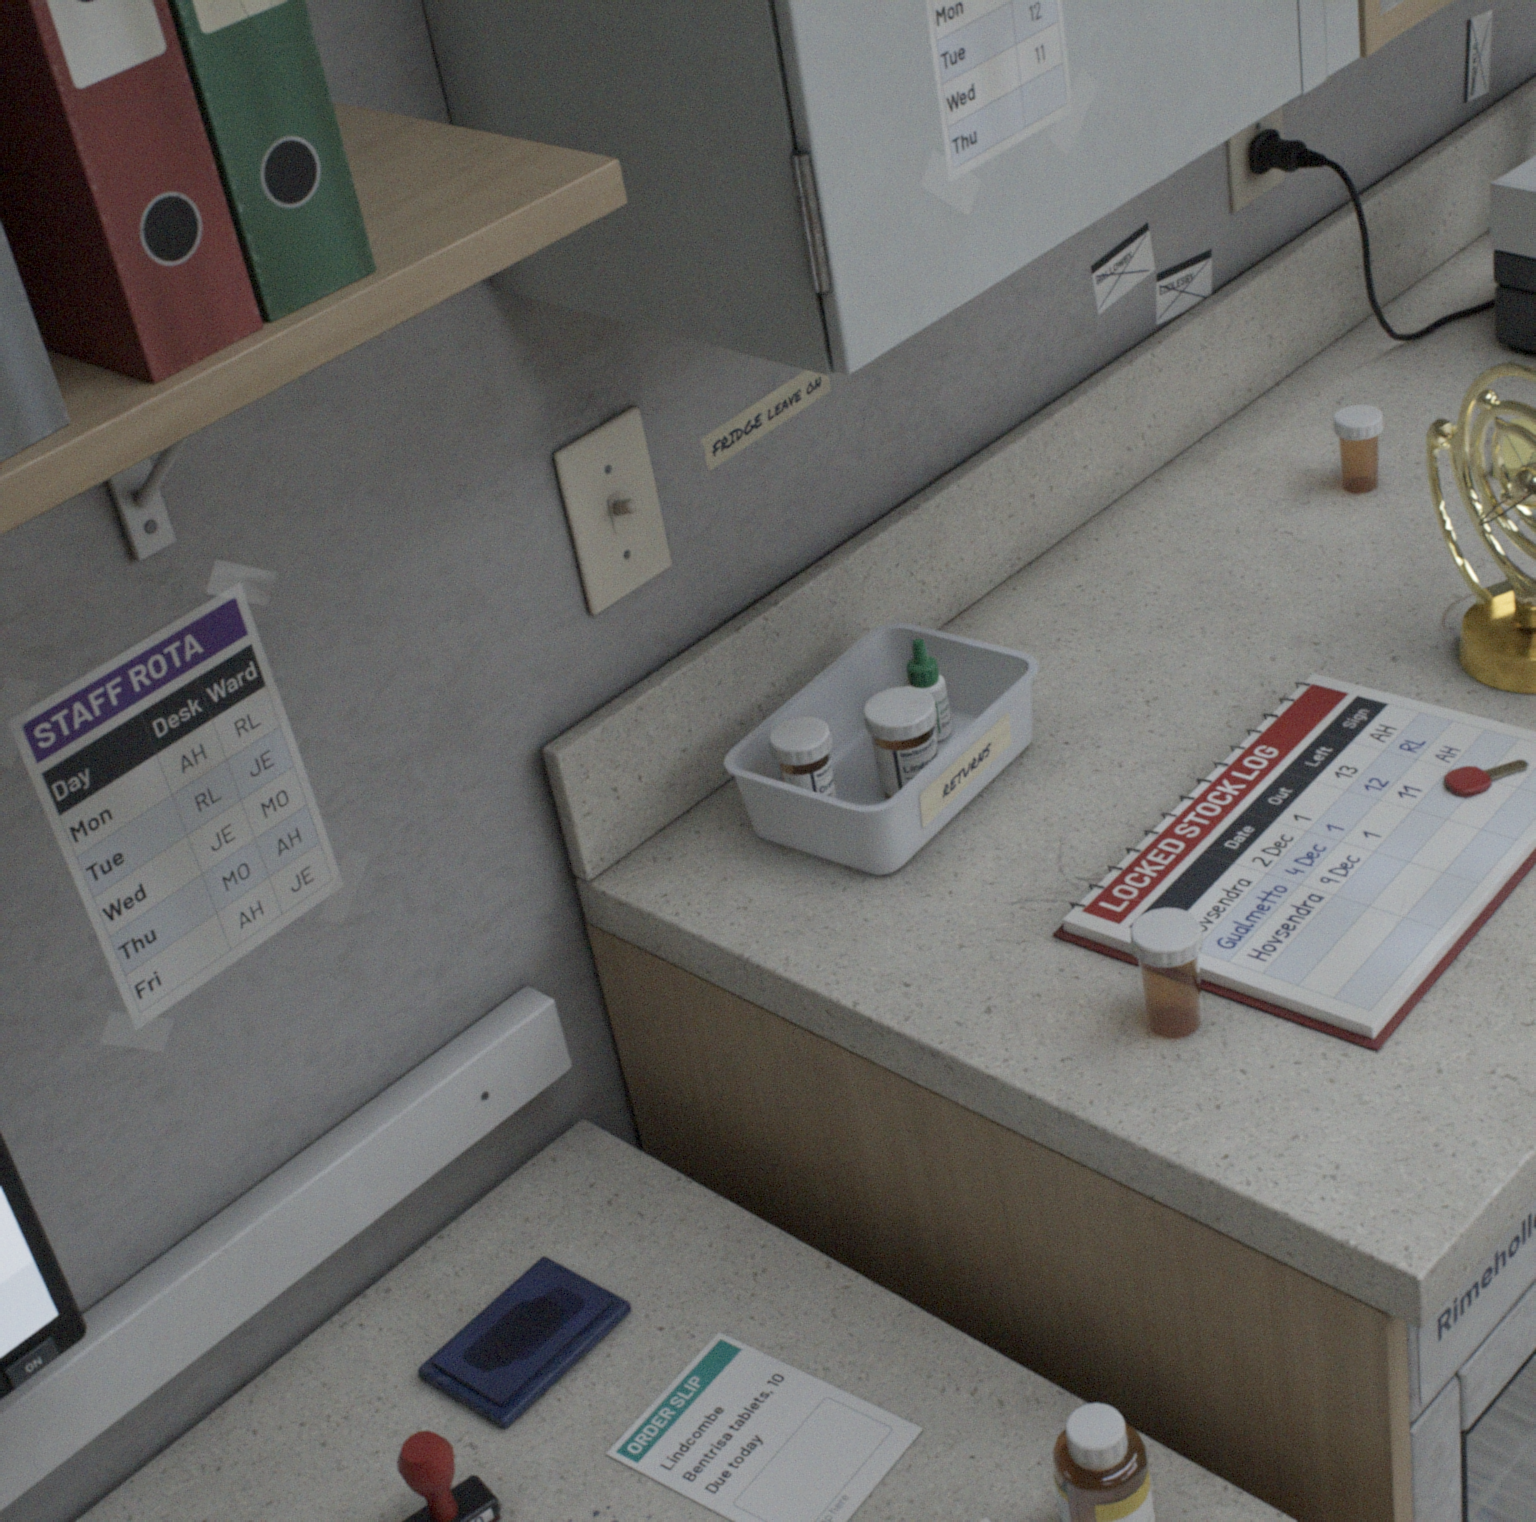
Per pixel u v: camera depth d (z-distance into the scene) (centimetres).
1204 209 191.7
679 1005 160.4
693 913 156.2
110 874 136.3
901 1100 147.5
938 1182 149.3
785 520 167.6
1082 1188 139.0
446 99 137.7
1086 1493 127.4
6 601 127.1
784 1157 161.0
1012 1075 139.3
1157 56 136.5
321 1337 155.8
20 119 95.5
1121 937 145.7
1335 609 173.0
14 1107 136.4
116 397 98.7
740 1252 156.0
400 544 144.4
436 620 148.1
